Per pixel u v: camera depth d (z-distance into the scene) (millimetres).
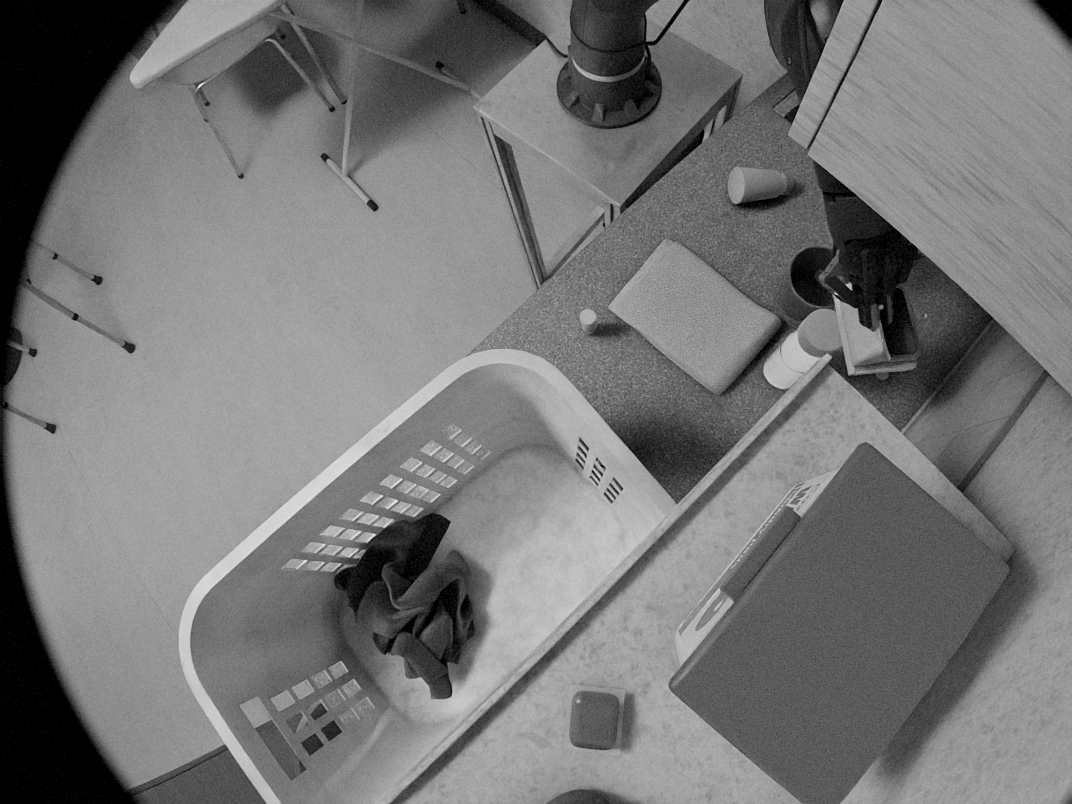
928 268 905
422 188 1984
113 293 1950
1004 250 280
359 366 1853
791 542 277
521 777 360
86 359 1898
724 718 260
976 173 260
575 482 845
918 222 317
